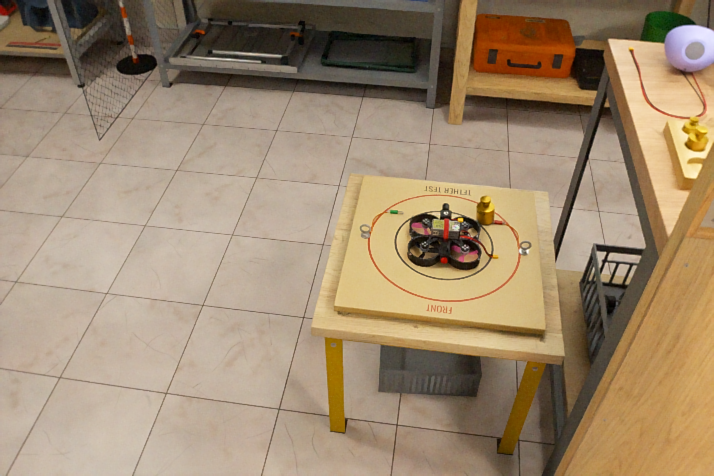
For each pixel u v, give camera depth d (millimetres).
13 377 1689
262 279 1956
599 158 2417
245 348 1768
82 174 2328
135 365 1723
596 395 1111
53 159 2394
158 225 2130
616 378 1025
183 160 2391
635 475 1233
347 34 2826
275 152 2429
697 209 770
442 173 2342
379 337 1252
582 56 2626
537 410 1631
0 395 1648
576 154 2434
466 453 1545
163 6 2960
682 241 808
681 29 1131
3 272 1969
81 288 1923
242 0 2885
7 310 1858
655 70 1190
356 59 2715
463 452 1547
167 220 2148
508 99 2716
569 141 2496
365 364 1733
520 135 2522
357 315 1281
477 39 2462
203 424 1597
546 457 1537
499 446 1521
